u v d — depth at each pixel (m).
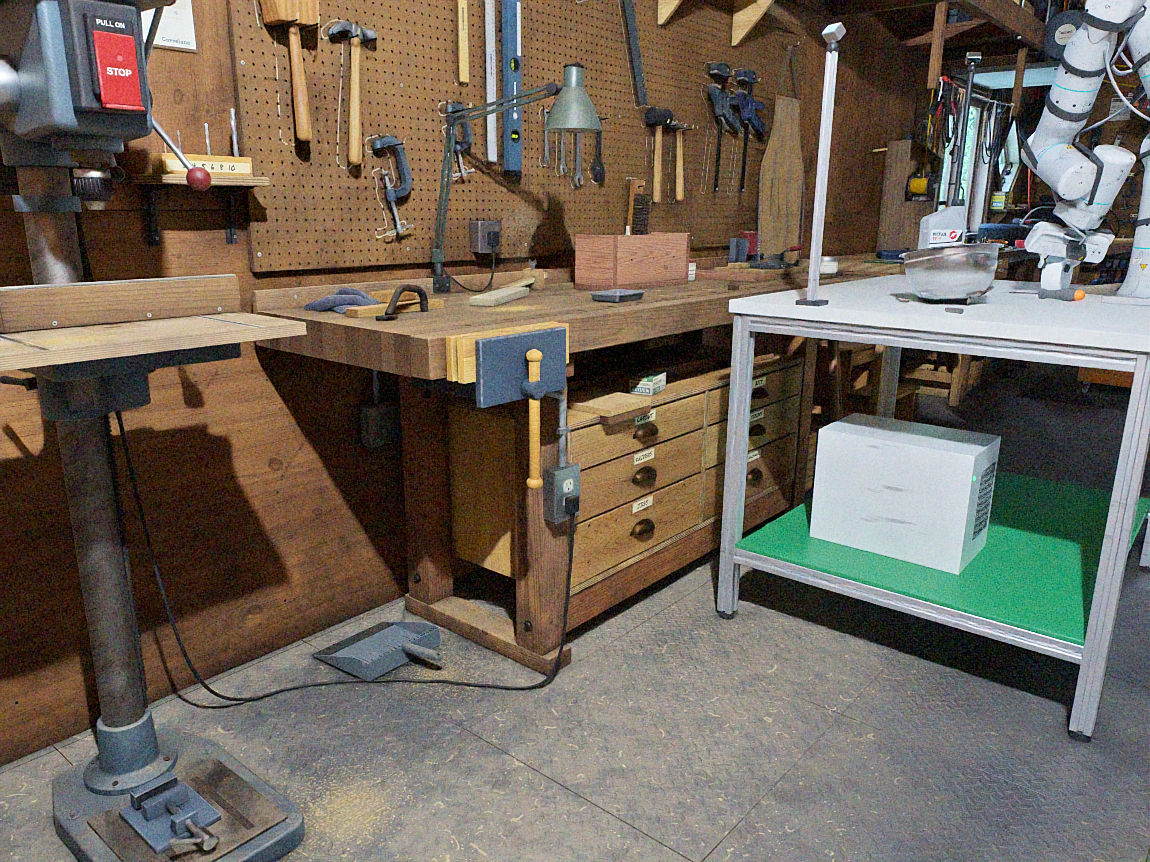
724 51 3.248
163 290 1.391
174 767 1.664
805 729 1.882
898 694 2.022
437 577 2.341
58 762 1.746
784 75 3.531
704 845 1.537
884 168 4.698
